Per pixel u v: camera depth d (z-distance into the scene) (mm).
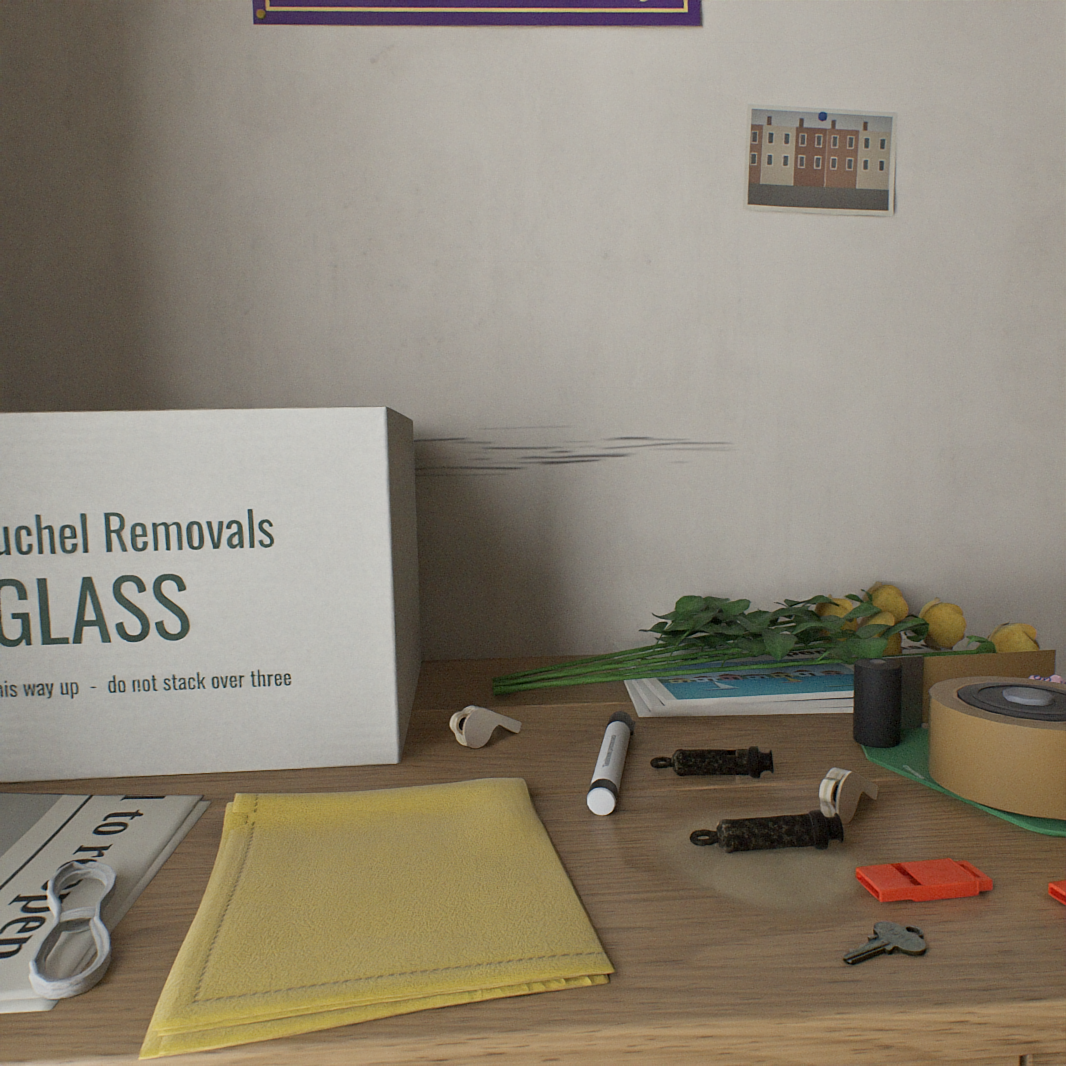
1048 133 838
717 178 823
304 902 381
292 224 803
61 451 521
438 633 849
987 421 863
